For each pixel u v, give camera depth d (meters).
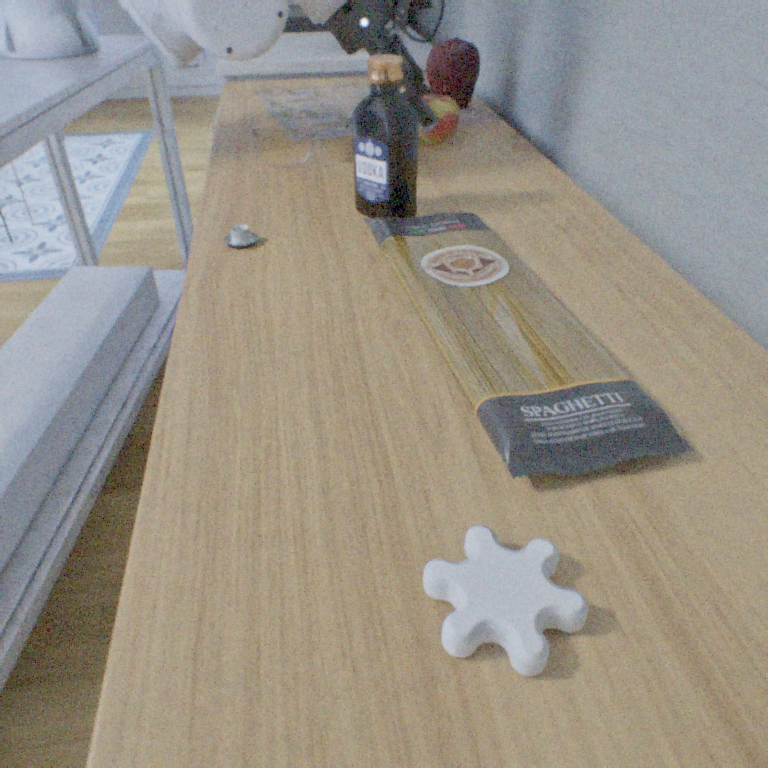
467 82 0.914
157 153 3.273
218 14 0.566
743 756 0.231
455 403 0.395
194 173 3.026
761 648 0.264
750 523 0.318
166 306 1.720
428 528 0.316
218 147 0.815
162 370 1.742
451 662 0.260
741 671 0.257
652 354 0.438
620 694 0.249
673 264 0.580
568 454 0.342
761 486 0.338
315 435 0.371
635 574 0.294
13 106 1.000
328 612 0.278
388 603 0.282
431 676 0.255
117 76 1.321
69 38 1.314
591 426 0.348
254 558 0.302
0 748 0.961
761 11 0.448
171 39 0.694
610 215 0.634
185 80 4.169
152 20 0.678
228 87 1.085
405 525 0.317
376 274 0.533
